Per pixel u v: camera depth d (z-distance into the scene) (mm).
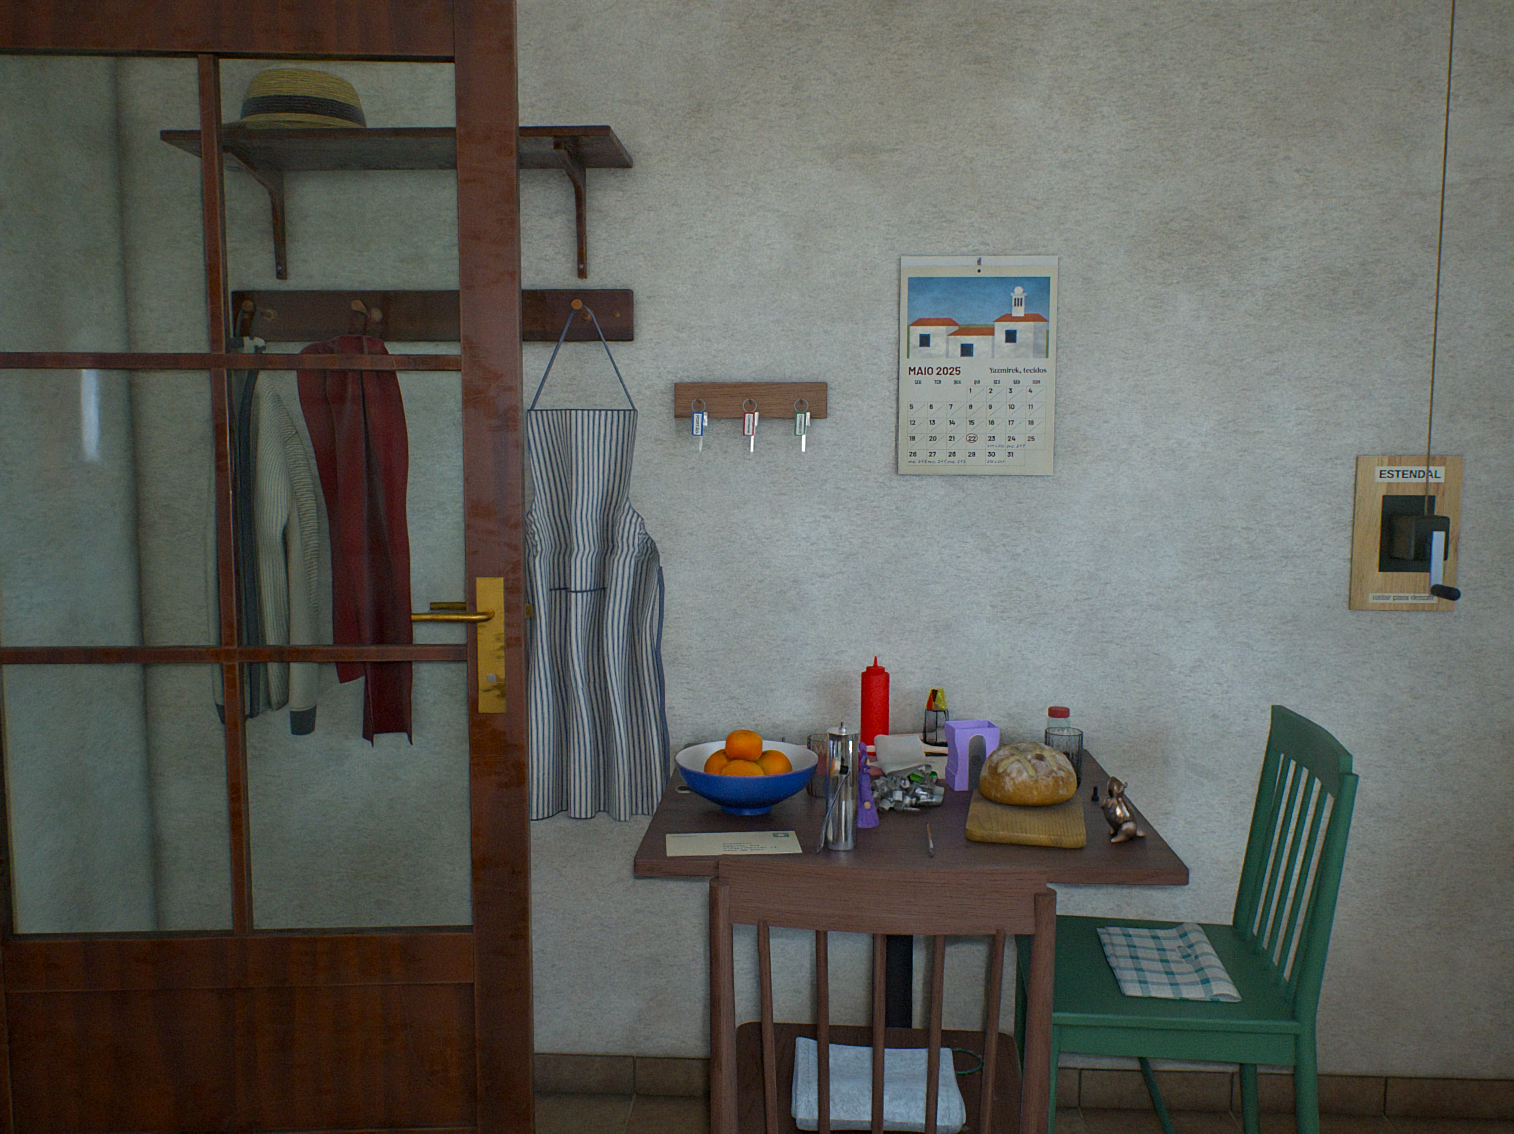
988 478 2435
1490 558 2401
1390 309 2365
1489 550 2400
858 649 2481
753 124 2390
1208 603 2437
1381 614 2422
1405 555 2327
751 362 2435
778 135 2390
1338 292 2366
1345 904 2482
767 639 2488
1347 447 2394
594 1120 2489
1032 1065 1441
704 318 2432
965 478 2437
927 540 2453
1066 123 2361
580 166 2361
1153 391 2402
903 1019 2146
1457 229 2344
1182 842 2487
